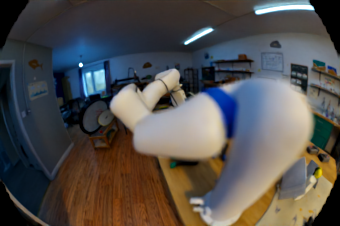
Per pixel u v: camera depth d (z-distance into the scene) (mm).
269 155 54
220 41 2641
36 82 656
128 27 1566
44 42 533
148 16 1289
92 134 1620
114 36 1810
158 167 1340
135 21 1386
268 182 61
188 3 939
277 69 1293
